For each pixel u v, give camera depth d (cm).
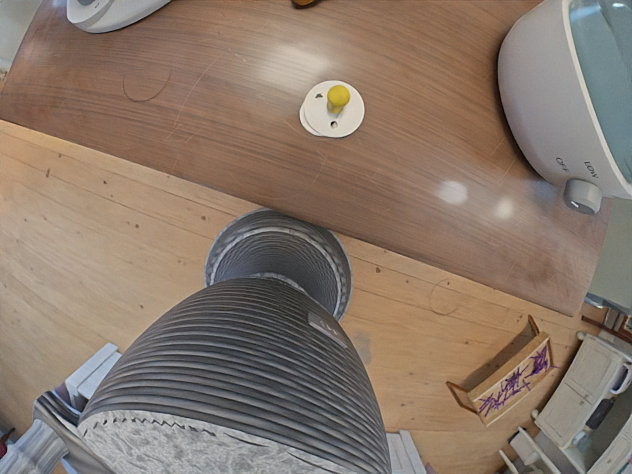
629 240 41.0
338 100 15.2
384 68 18.7
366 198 20.2
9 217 95.2
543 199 20.9
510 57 15.5
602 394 85.6
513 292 22.3
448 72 18.8
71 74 16.8
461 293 112.8
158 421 14.5
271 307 31.3
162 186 99.5
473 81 19.0
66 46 16.1
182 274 105.4
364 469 16.8
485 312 115.3
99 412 14.7
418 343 115.6
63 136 17.9
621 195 12.3
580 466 72.5
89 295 104.8
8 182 92.0
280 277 66.3
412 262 109.2
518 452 122.8
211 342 22.1
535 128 15.7
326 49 18.2
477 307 114.5
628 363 82.1
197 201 101.2
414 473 94.0
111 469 14.9
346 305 97.5
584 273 22.7
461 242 21.1
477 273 21.6
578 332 122.8
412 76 18.8
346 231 20.6
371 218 20.4
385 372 117.2
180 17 17.0
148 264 104.1
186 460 14.7
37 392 114.1
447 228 20.9
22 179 92.9
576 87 10.4
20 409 117.5
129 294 105.7
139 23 16.7
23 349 108.2
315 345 27.8
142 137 18.5
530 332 119.9
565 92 11.4
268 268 72.1
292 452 15.3
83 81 17.1
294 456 15.3
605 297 45.0
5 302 102.6
